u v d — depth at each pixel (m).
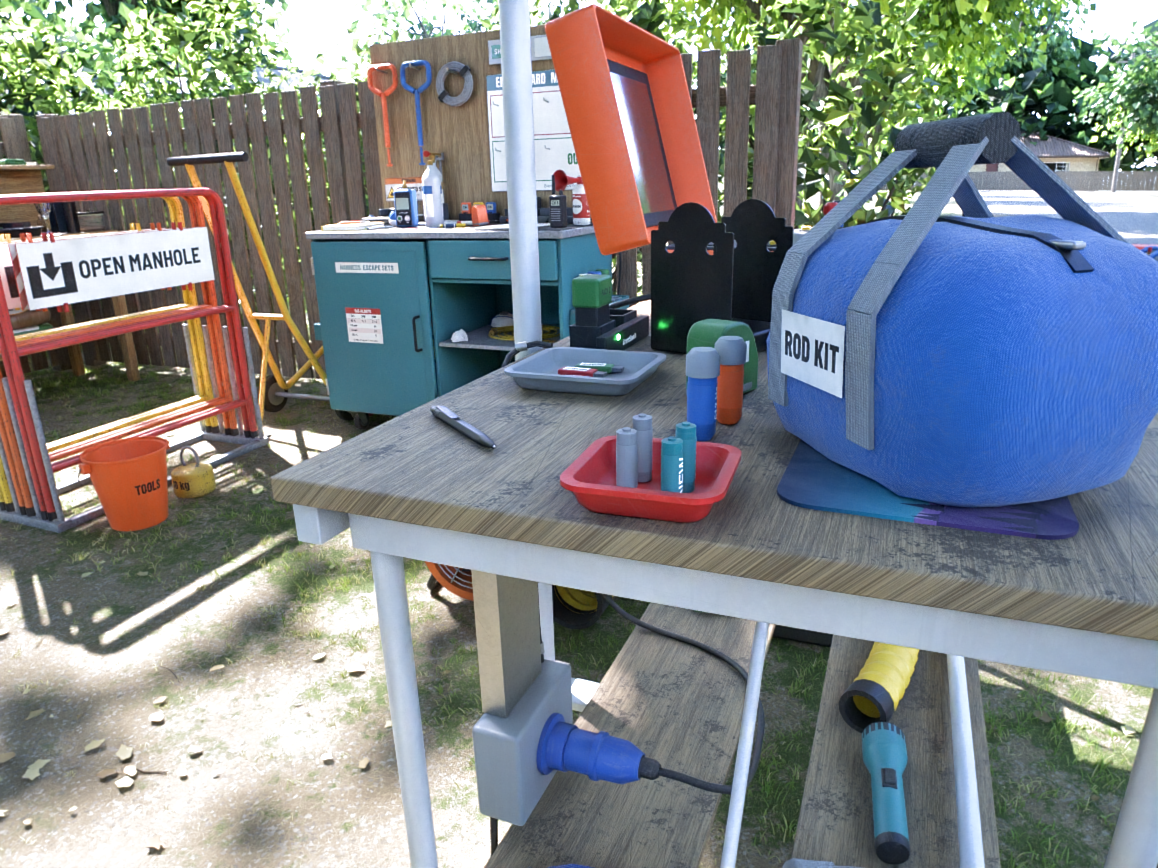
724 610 0.540
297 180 3.840
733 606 0.536
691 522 0.513
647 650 1.302
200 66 4.817
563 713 0.998
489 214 3.274
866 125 3.626
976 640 0.478
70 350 4.570
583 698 1.208
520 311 1.045
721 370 0.700
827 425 0.576
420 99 3.300
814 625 0.517
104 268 2.549
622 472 0.535
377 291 3.048
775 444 0.658
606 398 0.810
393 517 0.576
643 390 0.837
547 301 3.363
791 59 2.870
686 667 1.254
